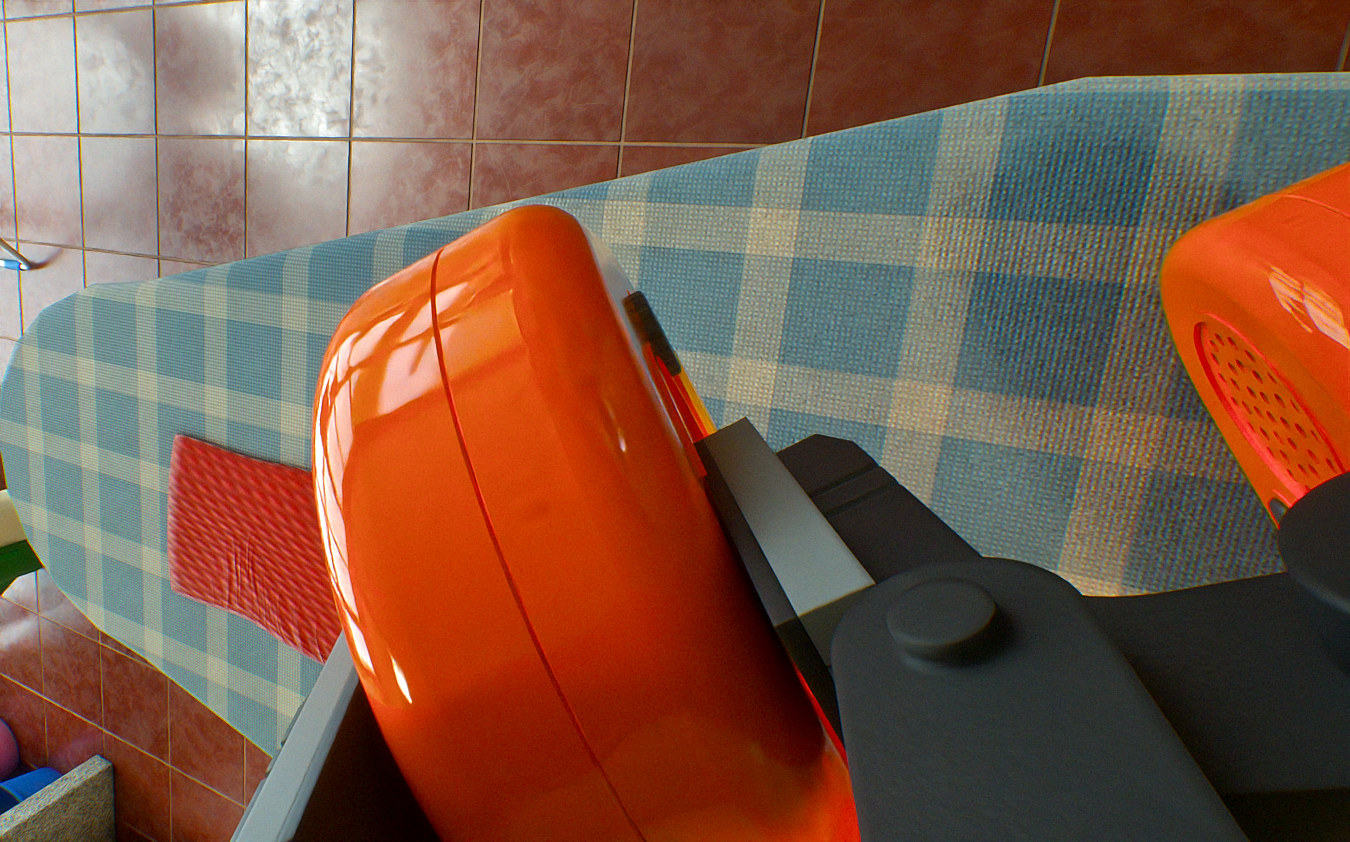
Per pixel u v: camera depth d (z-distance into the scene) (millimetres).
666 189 228
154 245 1609
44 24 1668
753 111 1025
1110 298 182
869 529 56
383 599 62
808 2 975
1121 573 190
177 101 1516
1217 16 801
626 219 235
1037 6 869
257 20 1393
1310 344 110
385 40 1274
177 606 365
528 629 58
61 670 2020
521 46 1164
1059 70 868
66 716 2042
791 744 57
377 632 62
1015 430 195
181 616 364
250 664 346
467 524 61
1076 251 184
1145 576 187
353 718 67
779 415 222
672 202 227
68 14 1629
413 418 66
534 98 1167
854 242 206
